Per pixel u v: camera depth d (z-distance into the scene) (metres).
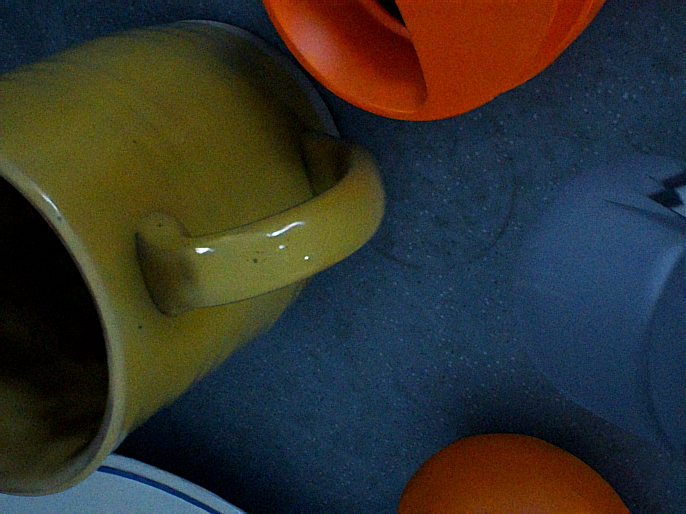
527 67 0.227
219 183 0.233
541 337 0.074
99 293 0.201
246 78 0.255
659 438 0.068
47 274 0.291
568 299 0.071
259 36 0.281
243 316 0.245
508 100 0.255
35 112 0.216
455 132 0.265
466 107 0.218
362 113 0.275
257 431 0.337
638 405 0.067
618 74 0.240
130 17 0.299
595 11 0.229
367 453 0.318
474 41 0.211
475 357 0.287
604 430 0.277
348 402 0.314
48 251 0.294
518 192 0.263
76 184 0.206
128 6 0.298
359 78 0.233
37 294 0.286
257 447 0.339
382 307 0.296
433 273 0.283
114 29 0.303
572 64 0.244
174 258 0.203
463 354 0.289
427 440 0.306
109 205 0.209
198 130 0.235
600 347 0.068
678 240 0.065
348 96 0.232
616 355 0.067
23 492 0.234
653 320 0.064
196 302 0.205
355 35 0.237
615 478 0.281
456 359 0.290
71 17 0.309
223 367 0.333
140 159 0.220
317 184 0.258
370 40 0.238
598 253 0.069
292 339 0.316
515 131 0.257
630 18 0.235
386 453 0.315
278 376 0.324
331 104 0.279
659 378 0.063
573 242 0.072
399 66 0.233
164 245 0.206
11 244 0.285
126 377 0.208
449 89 0.218
